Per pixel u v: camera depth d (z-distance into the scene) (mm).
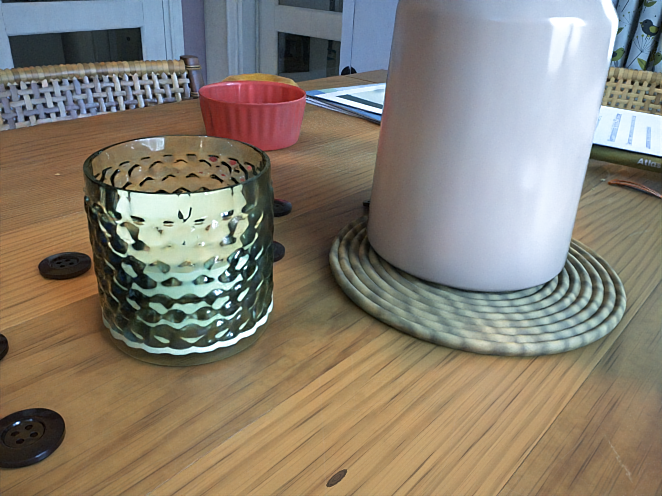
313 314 320
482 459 232
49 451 221
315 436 239
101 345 285
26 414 235
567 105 288
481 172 300
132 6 2656
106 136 592
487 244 316
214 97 616
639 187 522
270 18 2841
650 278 378
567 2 269
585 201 497
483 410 258
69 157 529
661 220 468
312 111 730
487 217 310
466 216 312
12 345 281
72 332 293
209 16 2958
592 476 227
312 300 332
